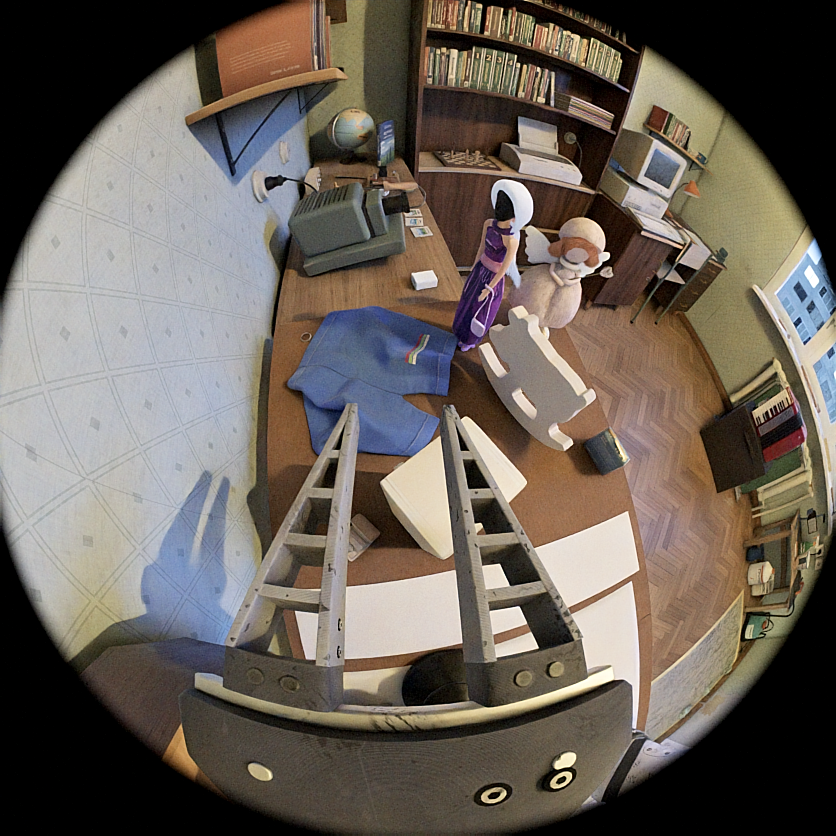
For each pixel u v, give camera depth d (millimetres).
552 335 511
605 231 1210
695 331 1653
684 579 960
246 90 142
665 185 848
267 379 531
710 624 787
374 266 626
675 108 473
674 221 1190
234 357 394
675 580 965
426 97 803
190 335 273
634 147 750
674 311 1764
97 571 87
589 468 407
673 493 1172
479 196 1172
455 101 831
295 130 665
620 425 1329
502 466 191
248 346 450
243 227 407
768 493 889
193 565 210
